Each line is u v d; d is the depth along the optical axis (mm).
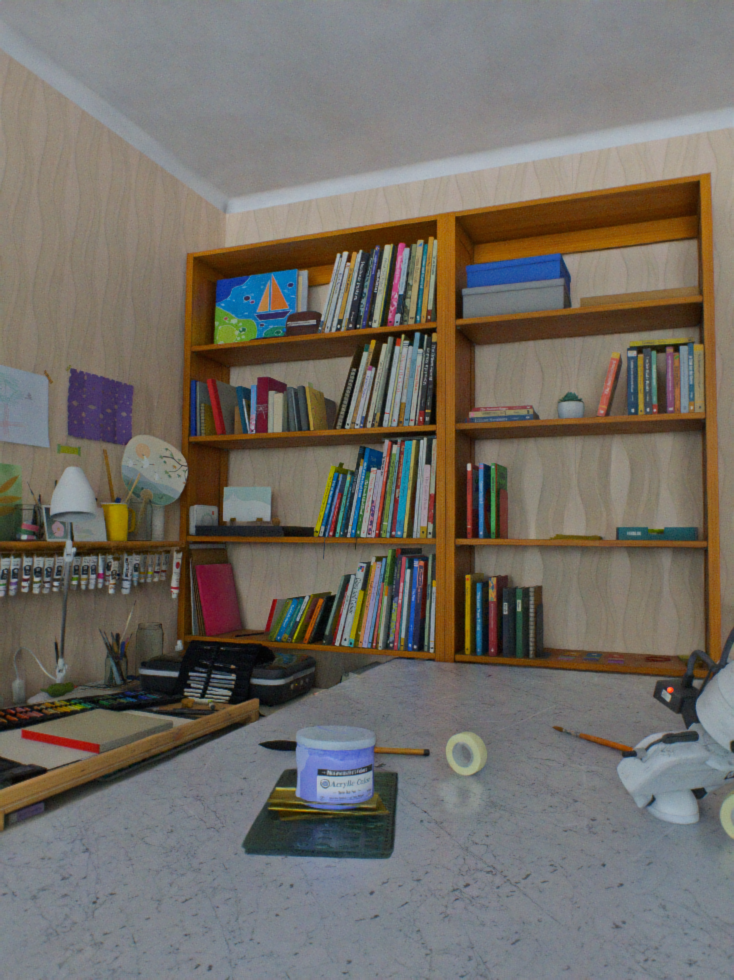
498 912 646
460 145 2643
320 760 866
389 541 2465
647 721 1334
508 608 2323
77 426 2309
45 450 2195
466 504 2547
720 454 2370
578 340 2557
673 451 2423
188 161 2774
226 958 571
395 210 2840
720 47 2087
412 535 2508
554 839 806
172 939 597
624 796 942
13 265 2092
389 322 2517
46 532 2077
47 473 2201
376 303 2537
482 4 1934
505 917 638
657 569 2419
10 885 684
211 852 764
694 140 2454
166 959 568
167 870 721
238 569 3002
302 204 2993
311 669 2251
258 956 574
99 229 2418
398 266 2517
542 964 566
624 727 1291
